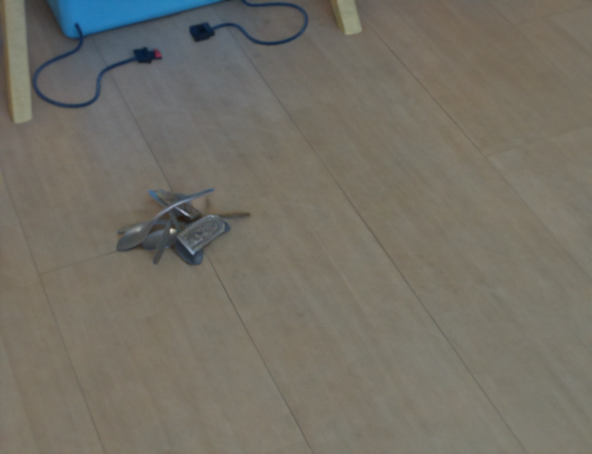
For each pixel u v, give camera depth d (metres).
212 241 1.476
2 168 1.602
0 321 1.386
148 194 1.548
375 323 1.362
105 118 1.677
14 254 1.472
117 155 1.612
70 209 1.532
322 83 1.718
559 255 1.433
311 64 1.755
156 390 1.299
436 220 1.489
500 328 1.348
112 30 1.850
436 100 1.677
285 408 1.274
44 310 1.397
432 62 1.748
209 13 1.874
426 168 1.565
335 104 1.679
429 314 1.369
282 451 1.231
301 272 1.429
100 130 1.656
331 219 1.498
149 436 1.252
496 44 1.778
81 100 1.712
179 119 1.667
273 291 1.407
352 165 1.576
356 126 1.639
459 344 1.333
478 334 1.343
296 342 1.345
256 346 1.342
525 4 1.860
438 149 1.594
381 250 1.452
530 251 1.440
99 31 1.830
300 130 1.637
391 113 1.658
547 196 1.515
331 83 1.717
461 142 1.604
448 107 1.664
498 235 1.464
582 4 1.856
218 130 1.644
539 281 1.401
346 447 1.232
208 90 1.717
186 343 1.350
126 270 1.443
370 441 1.236
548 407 1.260
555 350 1.320
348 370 1.311
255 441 1.242
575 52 1.756
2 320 1.387
